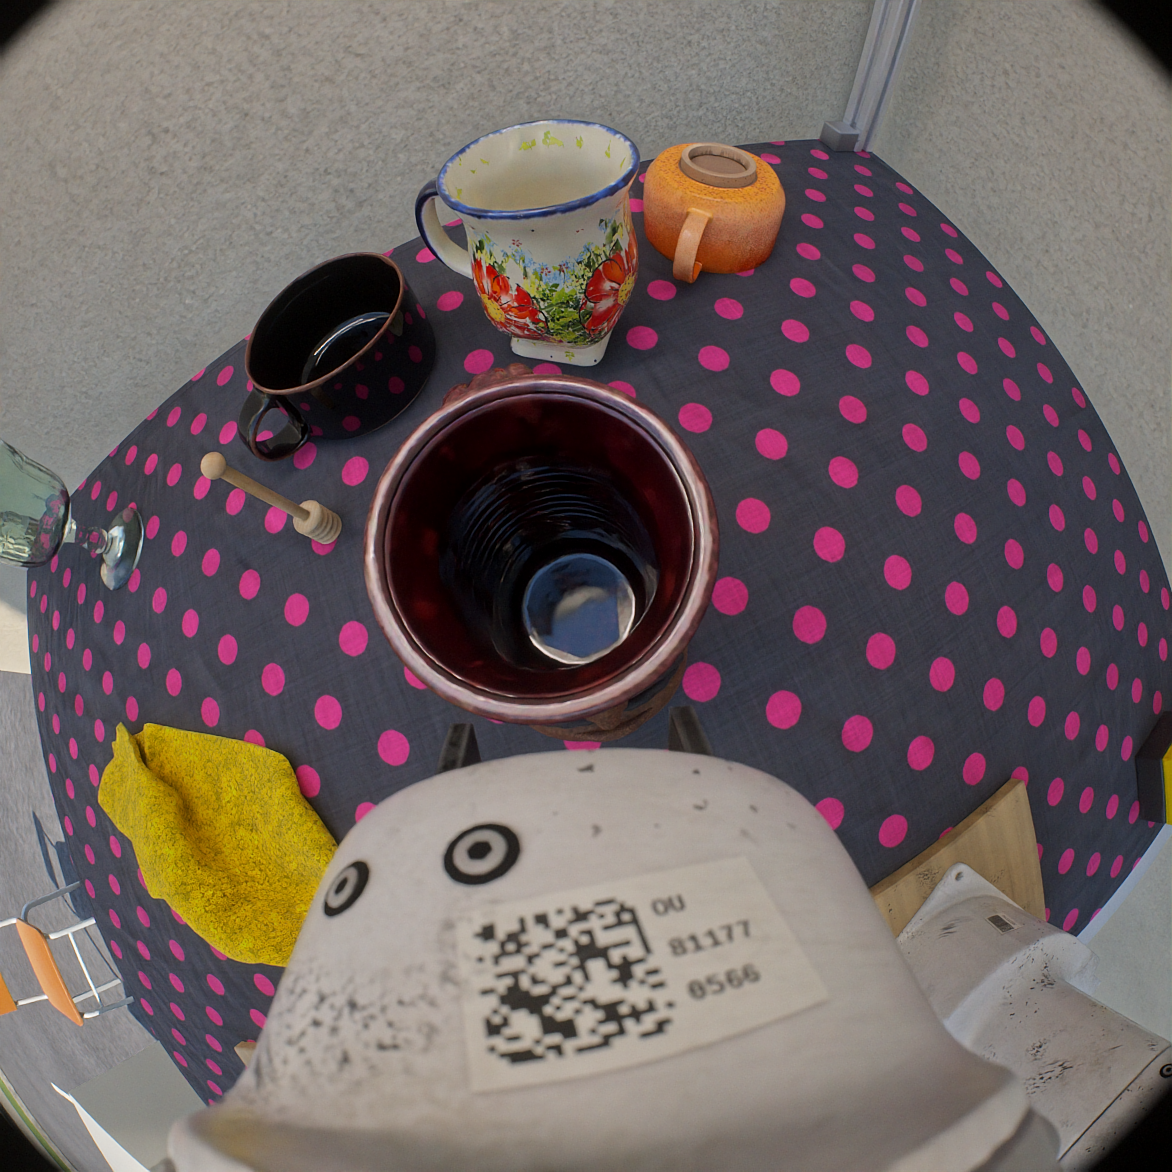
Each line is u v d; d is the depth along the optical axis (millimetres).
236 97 192
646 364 278
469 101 303
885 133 360
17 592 502
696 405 270
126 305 305
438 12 198
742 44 283
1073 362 308
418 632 118
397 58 231
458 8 200
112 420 414
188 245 299
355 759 248
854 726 226
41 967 558
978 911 159
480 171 183
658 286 290
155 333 361
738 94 355
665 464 119
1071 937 105
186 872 191
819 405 263
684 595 112
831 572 244
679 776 51
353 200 361
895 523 245
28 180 112
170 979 220
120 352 347
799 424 262
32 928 590
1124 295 198
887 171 309
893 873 203
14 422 294
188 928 231
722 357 275
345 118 269
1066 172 177
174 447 311
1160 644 197
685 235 242
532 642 244
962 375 259
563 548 248
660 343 280
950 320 268
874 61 209
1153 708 189
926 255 283
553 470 159
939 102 254
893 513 246
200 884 191
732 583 248
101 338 313
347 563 271
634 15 241
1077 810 189
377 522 118
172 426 317
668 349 279
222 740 253
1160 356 187
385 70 238
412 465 123
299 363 290
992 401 253
